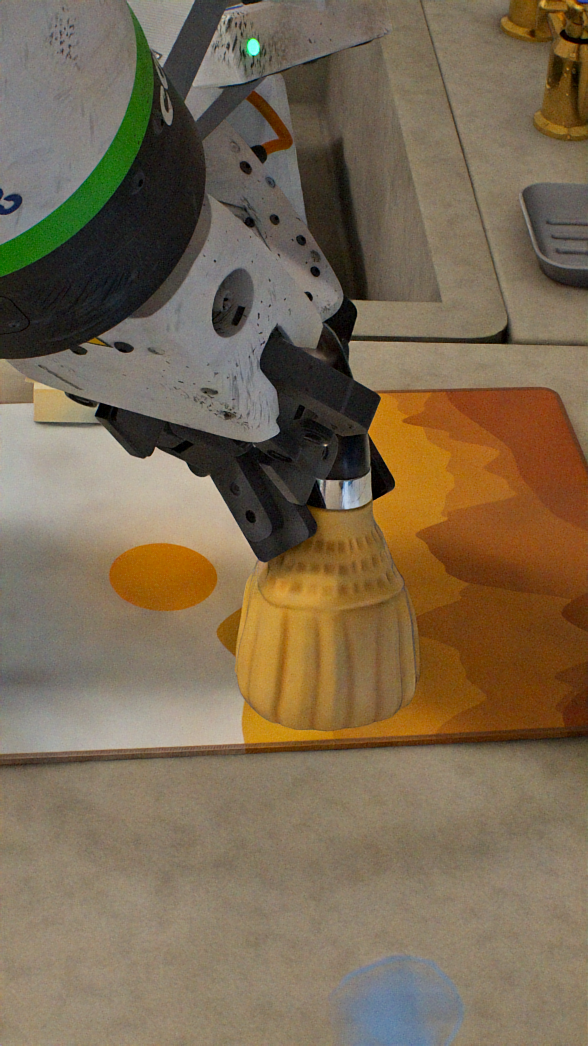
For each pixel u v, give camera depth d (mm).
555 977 1211
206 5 718
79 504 1488
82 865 1251
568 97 1904
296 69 2393
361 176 2136
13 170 585
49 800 1287
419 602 1436
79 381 763
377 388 1620
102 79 596
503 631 1420
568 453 1568
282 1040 1166
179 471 1522
